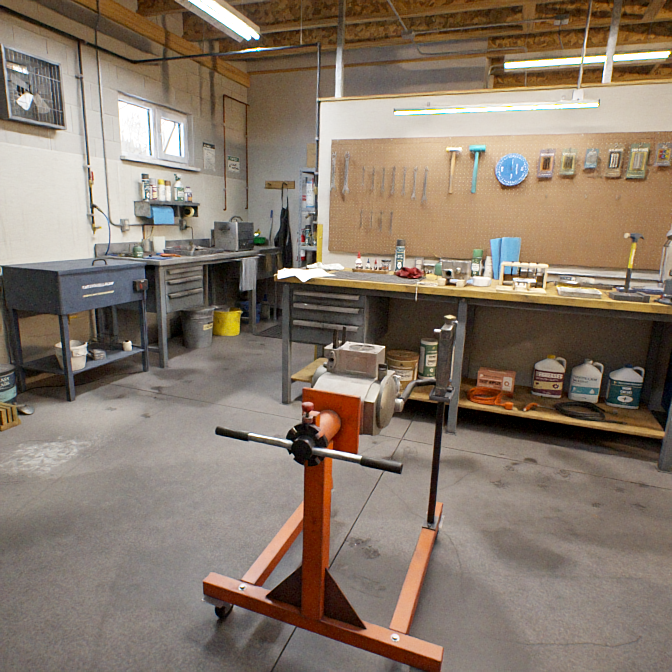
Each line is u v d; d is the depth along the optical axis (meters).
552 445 2.876
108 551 1.856
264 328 5.606
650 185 2.946
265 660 1.423
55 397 3.351
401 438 2.901
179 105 4.775
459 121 3.268
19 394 3.382
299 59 5.556
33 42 3.343
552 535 2.042
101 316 4.026
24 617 1.544
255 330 5.494
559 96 3.036
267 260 5.404
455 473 2.518
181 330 5.199
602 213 3.065
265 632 1.519
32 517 2.044
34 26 3.336
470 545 1.961
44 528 1.977
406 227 3.516
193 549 1.883
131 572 1.752
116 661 1.404
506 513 2.186
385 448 2.767
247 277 4.943
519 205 3.224
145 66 4.312
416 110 3.143
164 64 4.526
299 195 5.408
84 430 2.865
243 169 5.979
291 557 1.857
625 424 2.768
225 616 1.555
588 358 3.287
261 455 2.638
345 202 3.638
